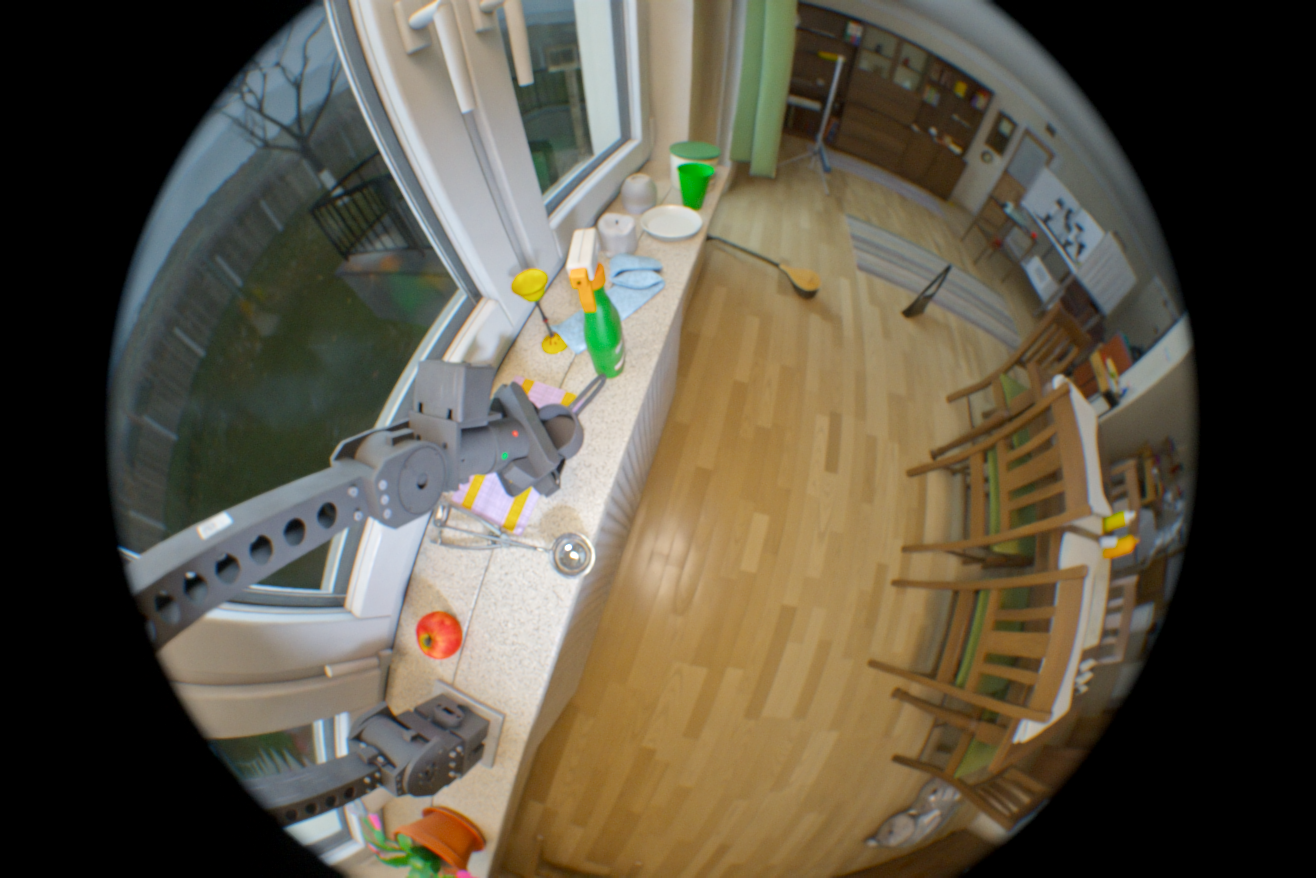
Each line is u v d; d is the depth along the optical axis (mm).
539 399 474
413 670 314
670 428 1367
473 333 389
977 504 798
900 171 2547
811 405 1398
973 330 1622
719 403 1407
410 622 344
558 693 588
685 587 1126
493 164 296
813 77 2127
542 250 469
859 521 1191
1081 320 1460
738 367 1476
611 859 552
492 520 406
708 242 1835
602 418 461
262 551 87
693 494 1261
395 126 156
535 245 445
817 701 908
